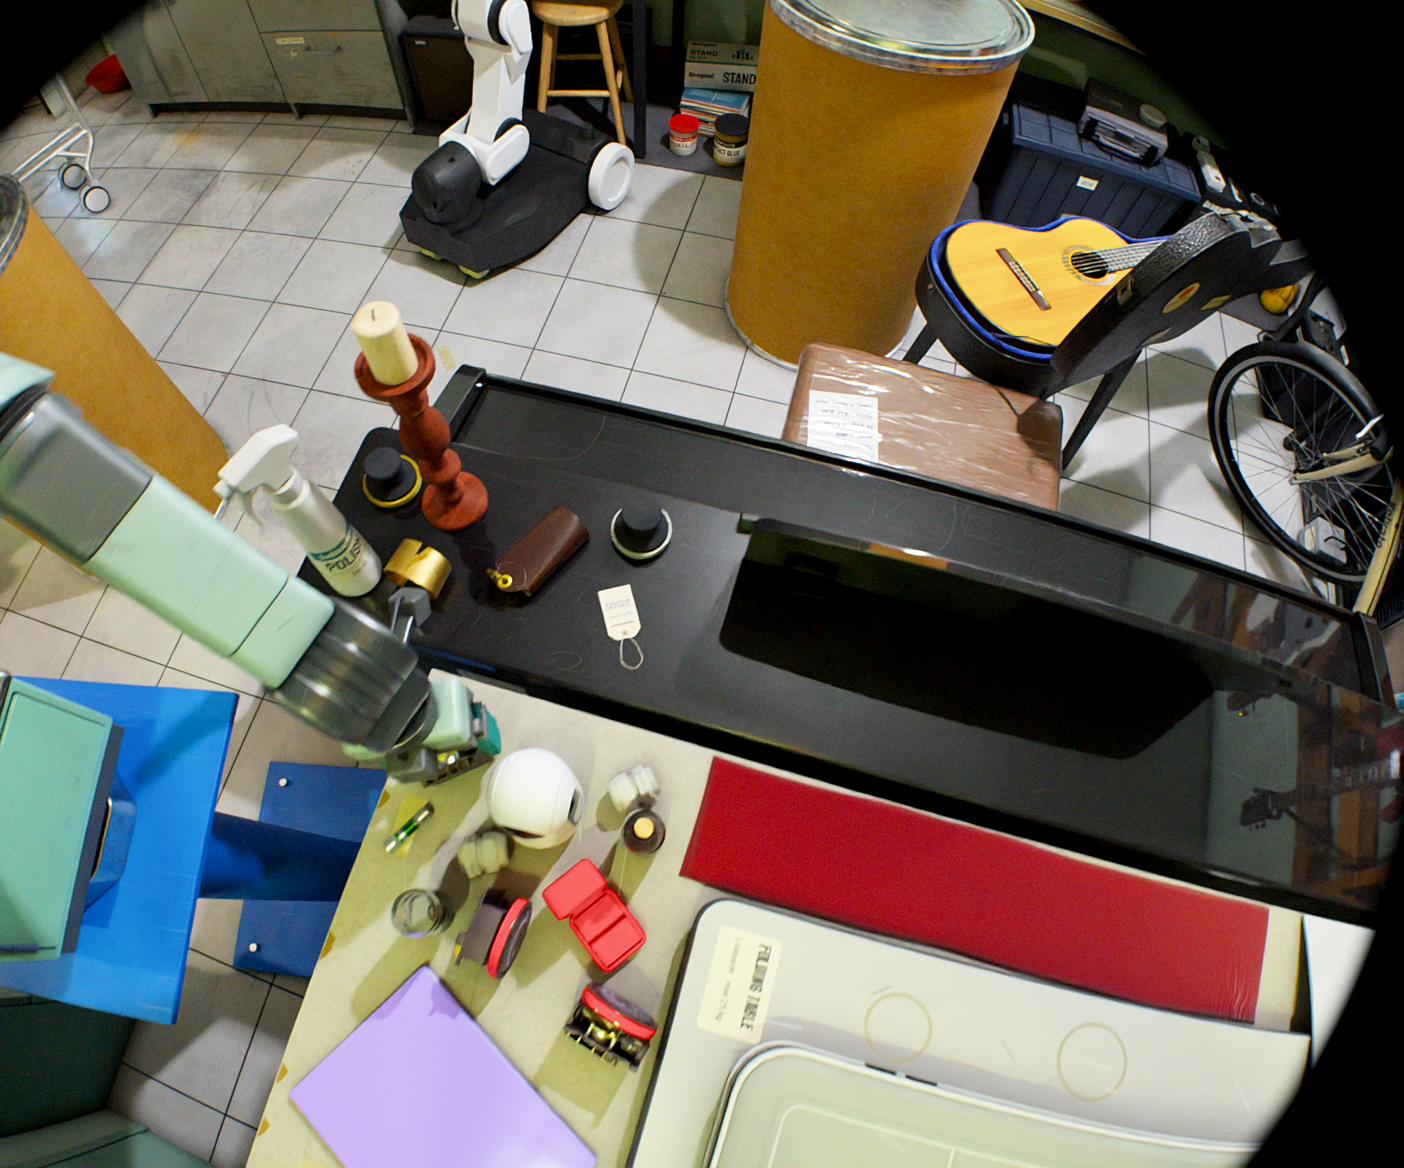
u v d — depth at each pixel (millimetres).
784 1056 530
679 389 1989
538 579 752
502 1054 611
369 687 419
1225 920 614
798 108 1347
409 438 666
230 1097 1433
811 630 745
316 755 1680
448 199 1903
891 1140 501
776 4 1212
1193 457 1871
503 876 662
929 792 691
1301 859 642
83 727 662
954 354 1412
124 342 1479
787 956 592
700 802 678
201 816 754
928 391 1365
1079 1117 535
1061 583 901
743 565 772
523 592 771
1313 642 866
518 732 707
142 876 734
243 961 1515
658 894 652
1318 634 872
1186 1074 539
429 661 872
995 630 737
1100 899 629
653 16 2301
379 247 2230
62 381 1310
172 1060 1459
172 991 693
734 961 592
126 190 2439
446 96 2317
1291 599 895
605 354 2039
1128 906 625
